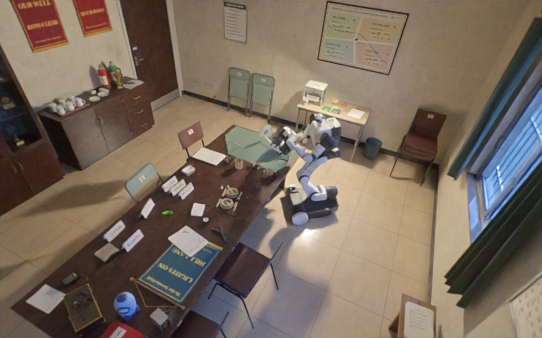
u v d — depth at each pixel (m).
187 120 5.629
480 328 1.951
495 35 3.647
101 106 4.203
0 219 3.580
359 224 3.884
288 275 3.246
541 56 2.523
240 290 2.558
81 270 2.317
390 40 4.164
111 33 4.482
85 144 4.173
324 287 3.164
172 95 6.148
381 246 3.631
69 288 2.201
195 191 3.075
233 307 2.937
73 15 3.917
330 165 4.829
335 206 3.869
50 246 3.337
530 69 2.651
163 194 3.013
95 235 3.489
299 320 2.880
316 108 4.714
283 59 5.021
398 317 2.697
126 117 4.666
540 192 1.594
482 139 3.020
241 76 5.527
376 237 3.735
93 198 3.939
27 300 2.106
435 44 3.967
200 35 5.460
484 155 3.134
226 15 5.013
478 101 3.931
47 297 2.139
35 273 3.079
